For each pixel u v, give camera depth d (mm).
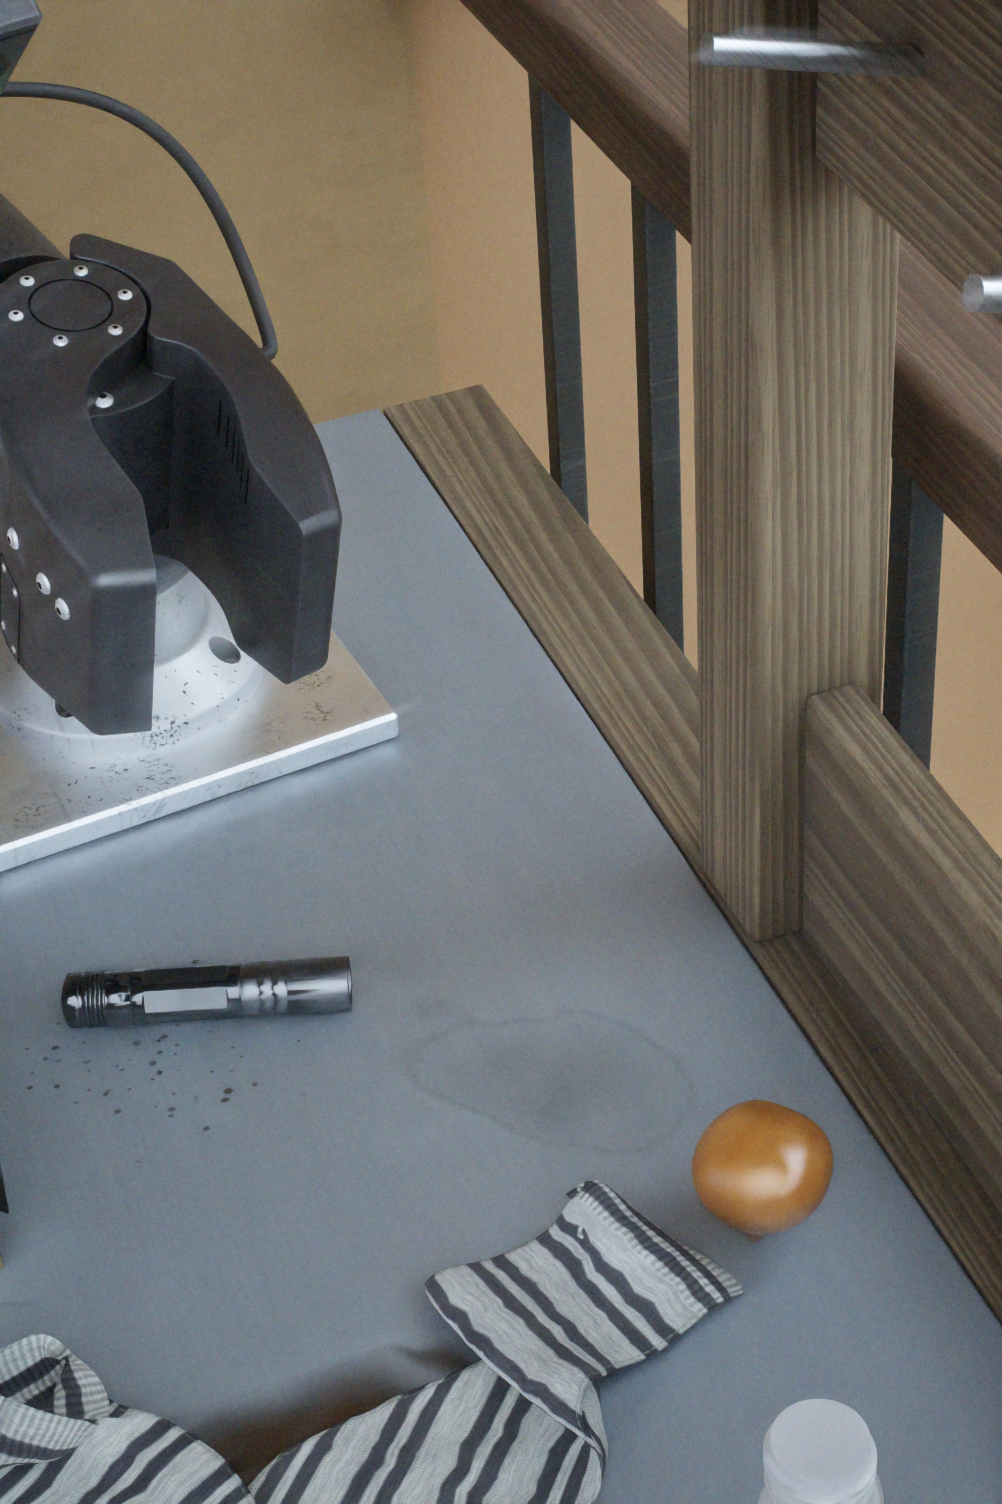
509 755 975
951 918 769
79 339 743
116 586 698
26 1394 757
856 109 684
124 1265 799
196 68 1216
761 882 873
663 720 986
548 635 1031
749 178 717
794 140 712
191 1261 799
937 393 831
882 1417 742
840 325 753
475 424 1151
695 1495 726
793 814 860
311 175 1268
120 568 699
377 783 967
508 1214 806
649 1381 756
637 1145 825
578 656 1019
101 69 1200
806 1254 788
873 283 748
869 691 840
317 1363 767
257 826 952
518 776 966
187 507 789
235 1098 850
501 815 950
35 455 712
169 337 748
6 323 744
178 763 964
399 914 912
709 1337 767
